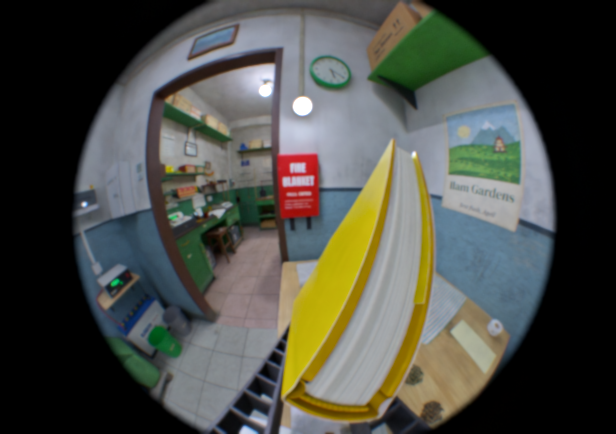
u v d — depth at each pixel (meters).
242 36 0.220
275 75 0.382
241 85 1.272
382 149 0.580
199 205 1.714
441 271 0.425
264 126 2.817
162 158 0.837
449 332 0.174
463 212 0.323
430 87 0.286
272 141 0.497
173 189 1.080
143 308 0.351
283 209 0.563
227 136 2.052
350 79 0.434
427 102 0.349
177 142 1.029
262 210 3.503
